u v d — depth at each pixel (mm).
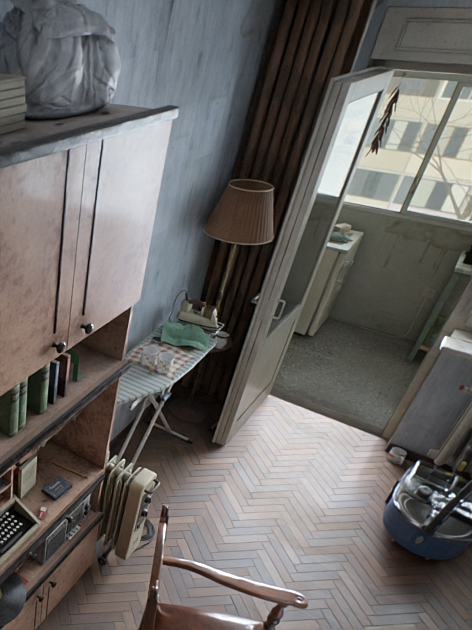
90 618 2633
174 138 2539
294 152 2990
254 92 3057
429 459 3474
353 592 2761
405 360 4544
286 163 3120
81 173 1319
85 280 1551
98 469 2415
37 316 1430
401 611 2678
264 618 2641
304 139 2937
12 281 1280
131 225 1632
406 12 2627
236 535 3049
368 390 4190
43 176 1210
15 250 1241
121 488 2664
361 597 2739
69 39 1333
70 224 1373
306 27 2716
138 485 2507
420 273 4549
